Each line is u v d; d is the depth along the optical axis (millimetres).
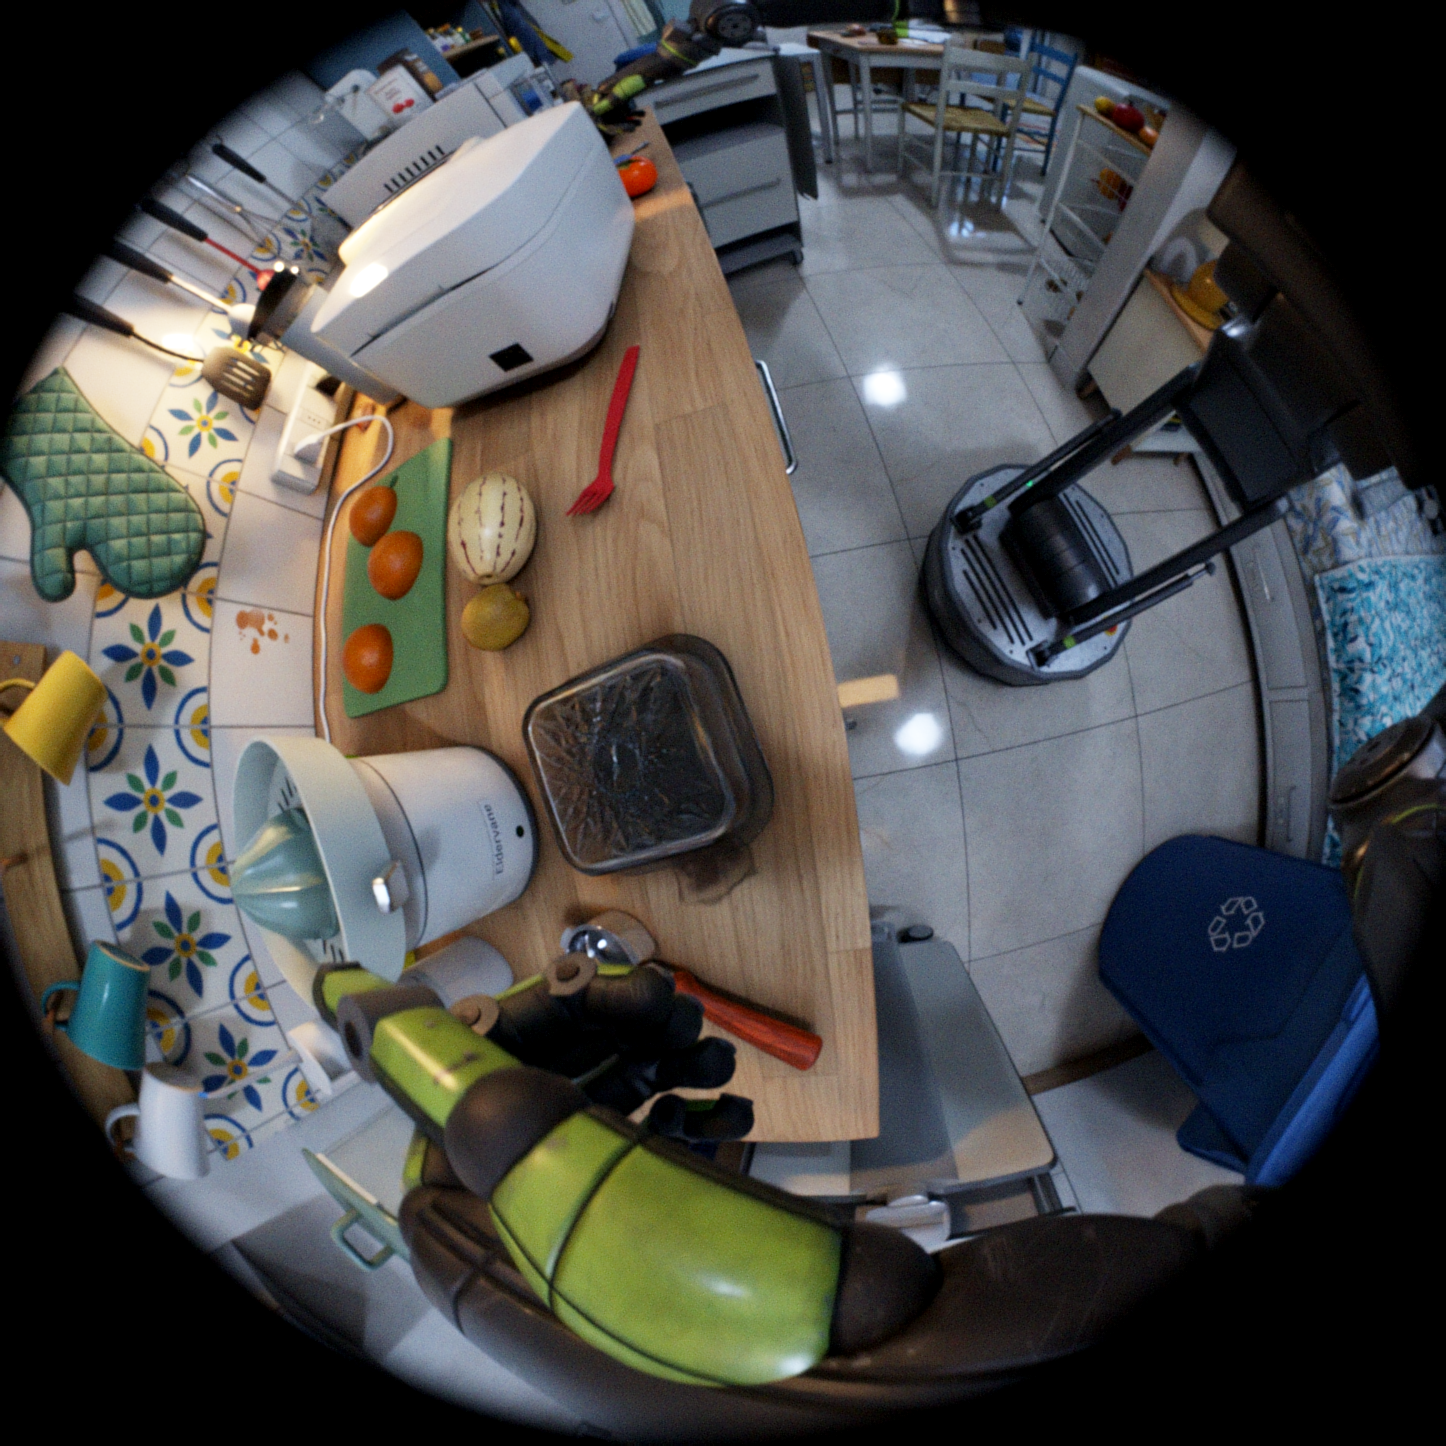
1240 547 686
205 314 169
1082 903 885
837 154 1139
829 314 1131
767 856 281
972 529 788
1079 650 726
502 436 357
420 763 254
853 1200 239
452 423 380
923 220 1040
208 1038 156
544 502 337
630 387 325
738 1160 838
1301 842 490
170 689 227
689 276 320
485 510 271
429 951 356
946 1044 451
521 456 348
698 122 649
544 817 323
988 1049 411
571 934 278
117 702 164
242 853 139
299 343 245
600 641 317
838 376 1119
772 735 284
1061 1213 151
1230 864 536
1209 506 786
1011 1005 910
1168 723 841
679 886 293
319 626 425
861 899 264
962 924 975
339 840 149
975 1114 307
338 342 208
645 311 328
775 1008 272
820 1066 260
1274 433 171
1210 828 768
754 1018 253
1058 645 692
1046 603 717
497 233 165
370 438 428
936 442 1044
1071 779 924
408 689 358
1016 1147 236
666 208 338
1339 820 70
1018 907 938
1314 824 448
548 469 339
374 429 428
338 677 405
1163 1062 578
